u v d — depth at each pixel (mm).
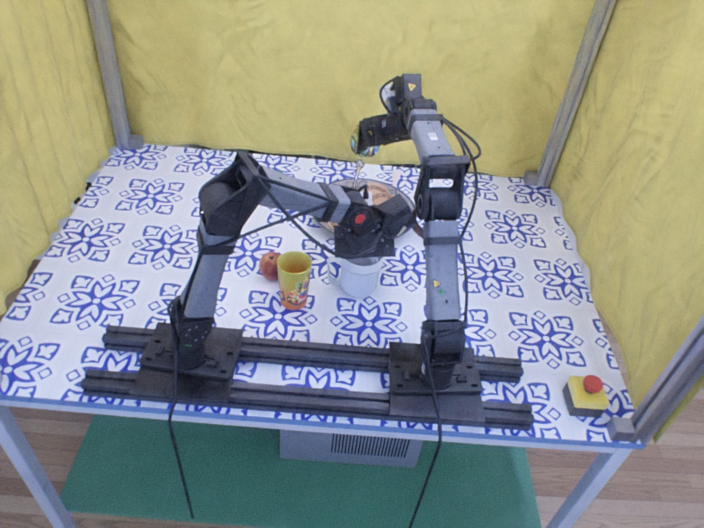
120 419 1790
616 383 1279
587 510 1937
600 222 1506
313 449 1699
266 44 1640
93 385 1111
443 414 1125
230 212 927
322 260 1505
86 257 1435
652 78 1299
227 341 1215
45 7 1361
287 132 1831
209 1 1569
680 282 1132
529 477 1763
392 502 1667
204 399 1103
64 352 1211
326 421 1143
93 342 1238
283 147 1865
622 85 1434
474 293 1461
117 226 1536
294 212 1650
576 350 1344
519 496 1713
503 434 1155
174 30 1626
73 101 1549
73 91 1538
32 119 1342
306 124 1819
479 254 1580
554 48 1622
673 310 1143
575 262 1591
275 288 1412
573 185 1700
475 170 1136
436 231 1099
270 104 1763
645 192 1276
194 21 1598
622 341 1355
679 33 1192
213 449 1743
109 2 1563
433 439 1192
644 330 1253
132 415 1171
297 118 1802
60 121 1472
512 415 1144
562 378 1277
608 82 1538
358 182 1739
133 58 1667
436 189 1103
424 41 1628
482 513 1664
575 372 1293
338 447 1686
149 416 1171
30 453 1343
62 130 1488
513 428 1160
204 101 1760
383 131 1385
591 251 1556
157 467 1683
